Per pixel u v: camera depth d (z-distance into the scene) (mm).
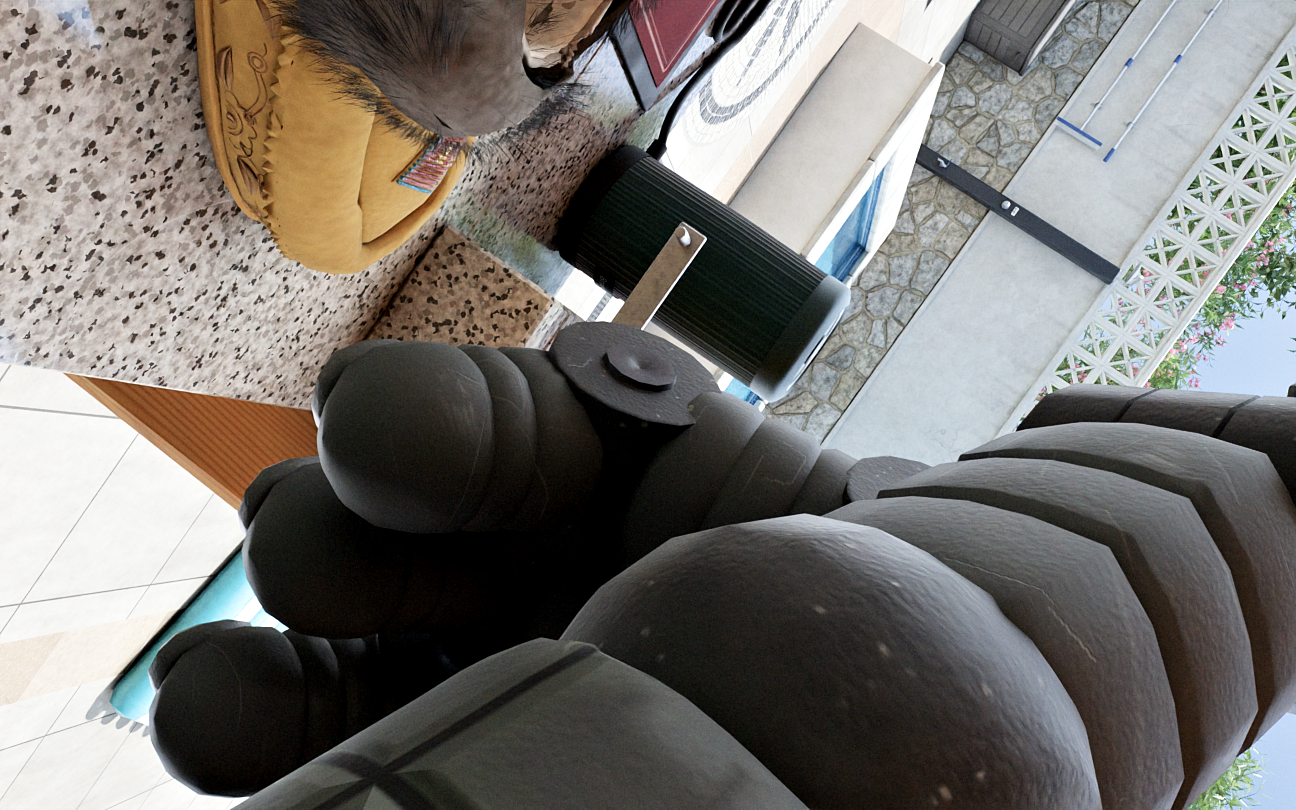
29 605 2288
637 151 636
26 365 319
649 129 665
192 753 88
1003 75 9368
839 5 5020
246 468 543
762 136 5306
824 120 5566
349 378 79
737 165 5234
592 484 84
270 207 322
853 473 85
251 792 92
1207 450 55
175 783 3776
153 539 2570
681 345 5602
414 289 499
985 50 9290
